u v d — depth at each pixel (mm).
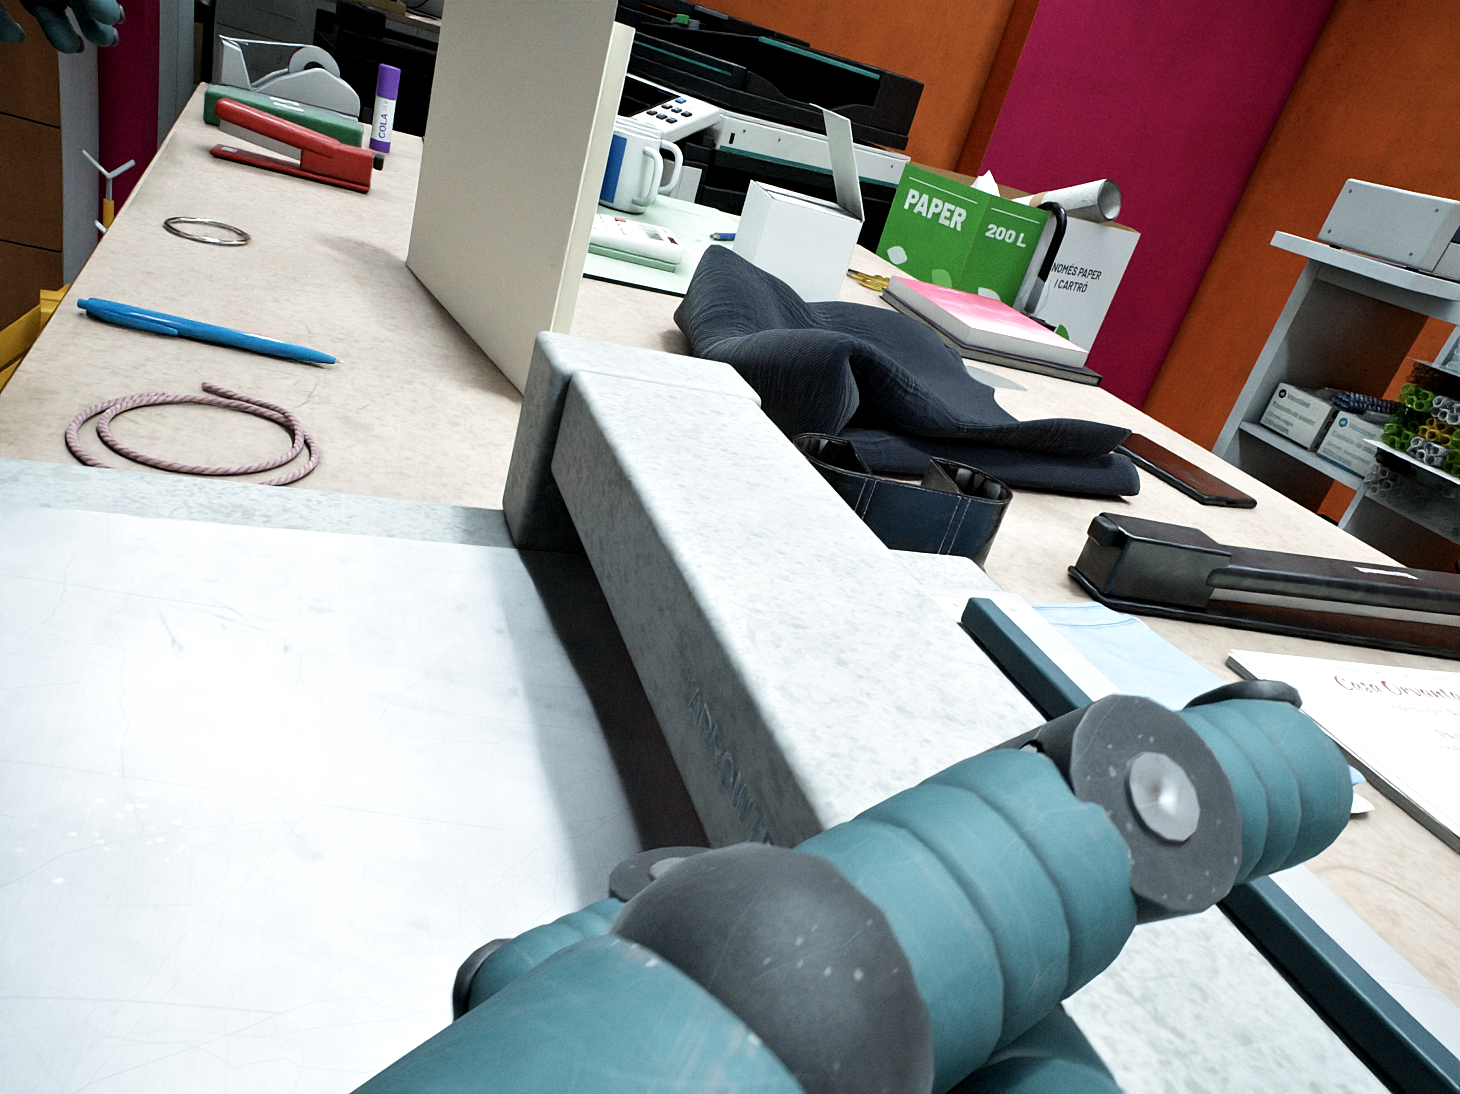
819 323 944
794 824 189
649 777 291
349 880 232
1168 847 80
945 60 2938
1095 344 3381
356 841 242
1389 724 583
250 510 365
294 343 658
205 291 697
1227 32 3014
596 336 862
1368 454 2228
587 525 324
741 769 210
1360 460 2242
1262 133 3211
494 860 248
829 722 205
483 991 96
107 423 492
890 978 63
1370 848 473
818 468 571
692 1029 56
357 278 818
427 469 550
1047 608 602
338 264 837
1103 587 636
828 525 296
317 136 1061
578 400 347
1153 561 632
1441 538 2333
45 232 2211
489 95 734
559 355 369
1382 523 2246
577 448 343
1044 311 2205
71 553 310
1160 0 2903
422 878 237
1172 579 642
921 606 265
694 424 342
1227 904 309
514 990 61
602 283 1034
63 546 312
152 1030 191
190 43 4350
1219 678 568
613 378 362
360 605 327
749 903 63
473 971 100
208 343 620
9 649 268
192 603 305
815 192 2348
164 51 4319
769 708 205
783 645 228
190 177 948
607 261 1106
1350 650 691
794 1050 59
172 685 272
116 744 249
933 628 256
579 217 639
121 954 202
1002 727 222
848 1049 60
